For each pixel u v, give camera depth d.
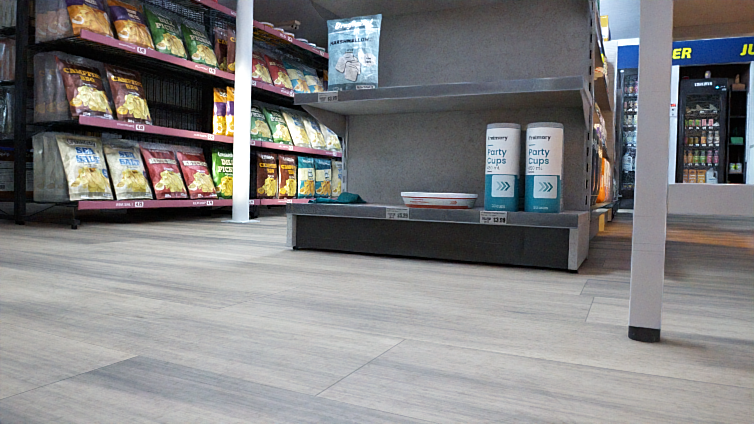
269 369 0.584
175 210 3.573
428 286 1.118
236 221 2.874
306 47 3.688
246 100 2.895
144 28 2.595
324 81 4.215
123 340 0.673
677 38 1.844
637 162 0.725
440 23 1.835
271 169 3.445
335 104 1.728
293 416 0.465
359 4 1.783
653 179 0.716
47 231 2.101
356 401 0.502
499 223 1.395
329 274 1.242
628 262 1.587
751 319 0.867
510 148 1.402
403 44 1.895
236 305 0.894
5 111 2.489
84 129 2.638
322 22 7.189
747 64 7.143
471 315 0.865
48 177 2.361
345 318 0.825
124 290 0.989
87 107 2.302
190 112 3.486
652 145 0.716
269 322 0.788
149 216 3.243
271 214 3.834
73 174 2.291
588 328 0.795
